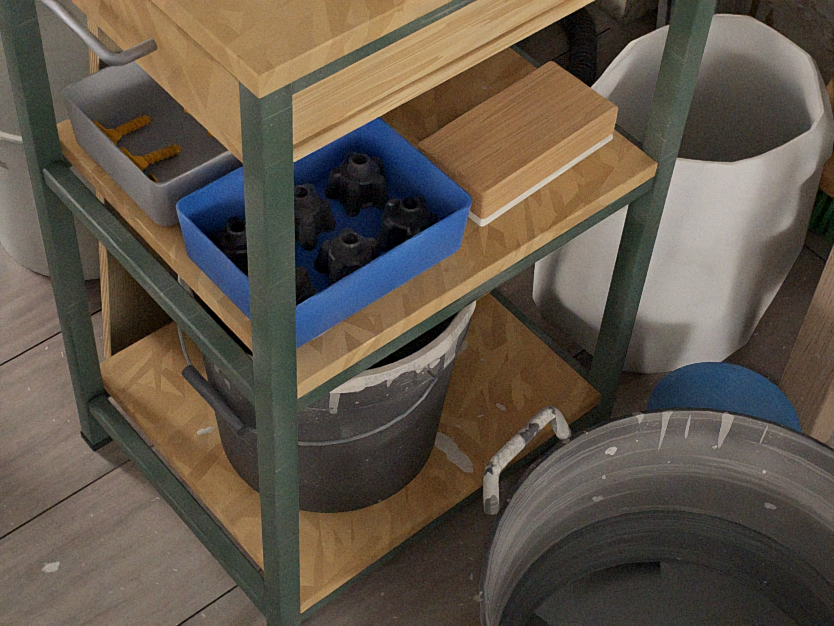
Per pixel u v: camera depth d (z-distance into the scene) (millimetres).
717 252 1646
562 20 2184
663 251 1623
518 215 1319
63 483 1662
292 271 1078
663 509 1528
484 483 1337
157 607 1572
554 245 1337
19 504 1642
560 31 2191
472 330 1686
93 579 1589
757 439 1439
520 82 1366
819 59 2128
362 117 1061
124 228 1310
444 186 1268
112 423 1604
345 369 1227
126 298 1676
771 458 1449
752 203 1594
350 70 1023
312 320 1192
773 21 2162
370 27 953
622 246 1477
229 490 1537
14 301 1822
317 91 1014
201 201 1245
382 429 1351
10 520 1629
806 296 1890
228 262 1189
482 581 1303
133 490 1661
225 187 1254
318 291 1247
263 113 944
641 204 1421
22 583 1582
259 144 967
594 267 1668
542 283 1790
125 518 1638
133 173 1259
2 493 1650
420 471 1563
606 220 1626
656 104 1333
